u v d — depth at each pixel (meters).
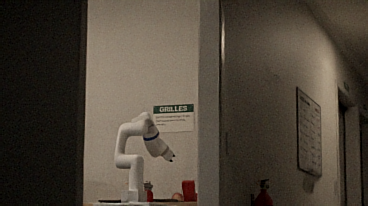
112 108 5.926
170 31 5.878
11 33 2.465
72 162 2.784
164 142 5.320
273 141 5.621
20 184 2.472
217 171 4.458
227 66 4.702
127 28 5.984
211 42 4.578
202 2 4.630
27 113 2.528
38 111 2.590
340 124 9.244
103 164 5.883
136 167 4.994
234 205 4.701
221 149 4.477
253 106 5.184
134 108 5.874
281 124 5.862
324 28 7.612
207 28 4.598
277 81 5.811
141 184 4.995
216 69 4.546
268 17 5.655
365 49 8.630
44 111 2.625
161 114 5.800
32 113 2.556
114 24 6.020
